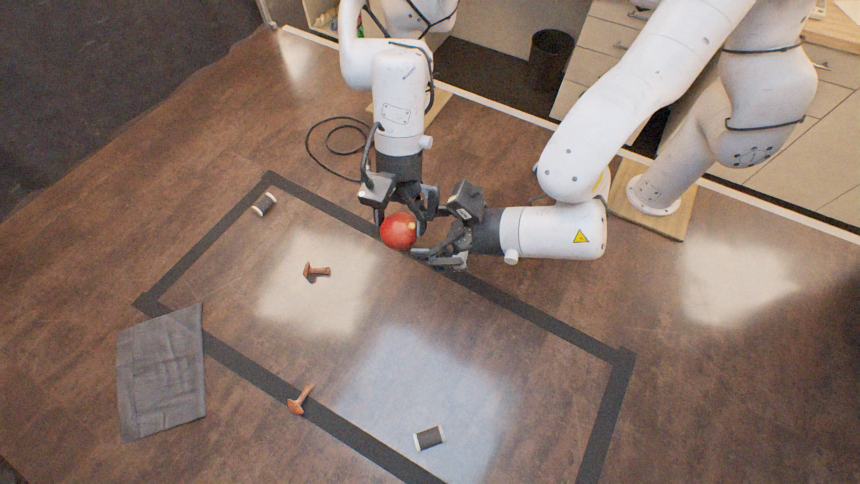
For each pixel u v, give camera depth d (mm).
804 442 656
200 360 722
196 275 820
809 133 1638
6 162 858
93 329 761
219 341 748
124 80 999
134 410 683
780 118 551
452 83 2496
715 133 647
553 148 439
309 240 864
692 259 836
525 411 682
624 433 664
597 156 413
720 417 676
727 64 581
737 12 392
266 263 835
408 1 795
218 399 694
